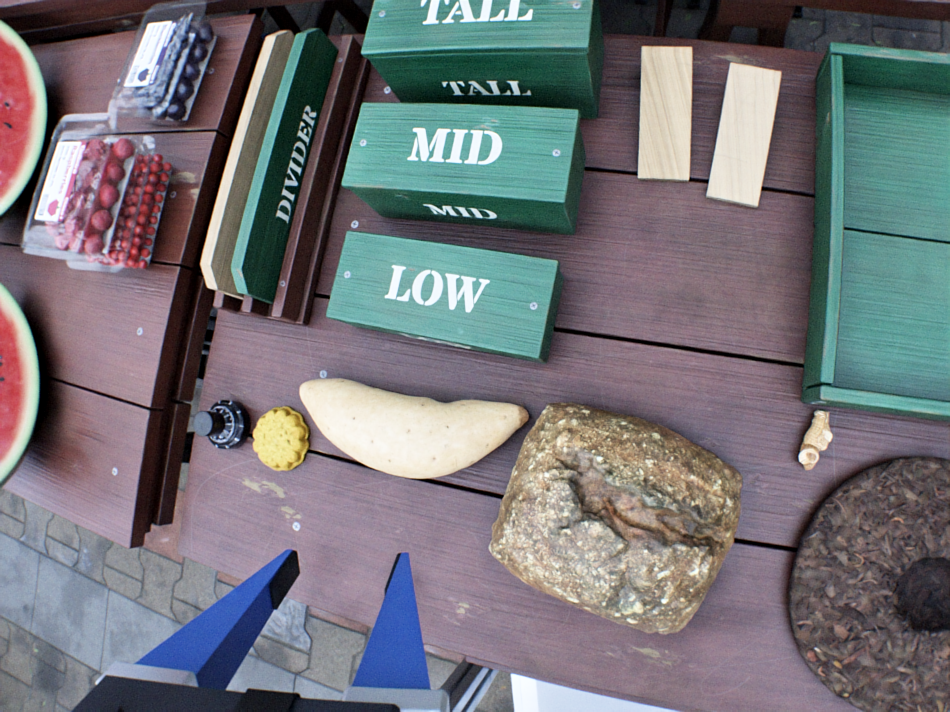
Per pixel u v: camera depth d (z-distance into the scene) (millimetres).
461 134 445
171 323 545
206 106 570
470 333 451
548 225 478
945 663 353
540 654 449
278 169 495
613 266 482
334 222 553
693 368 454
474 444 444
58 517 1588
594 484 386
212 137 560
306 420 529
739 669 409
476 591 469
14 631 1580
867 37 1213
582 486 389
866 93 440
